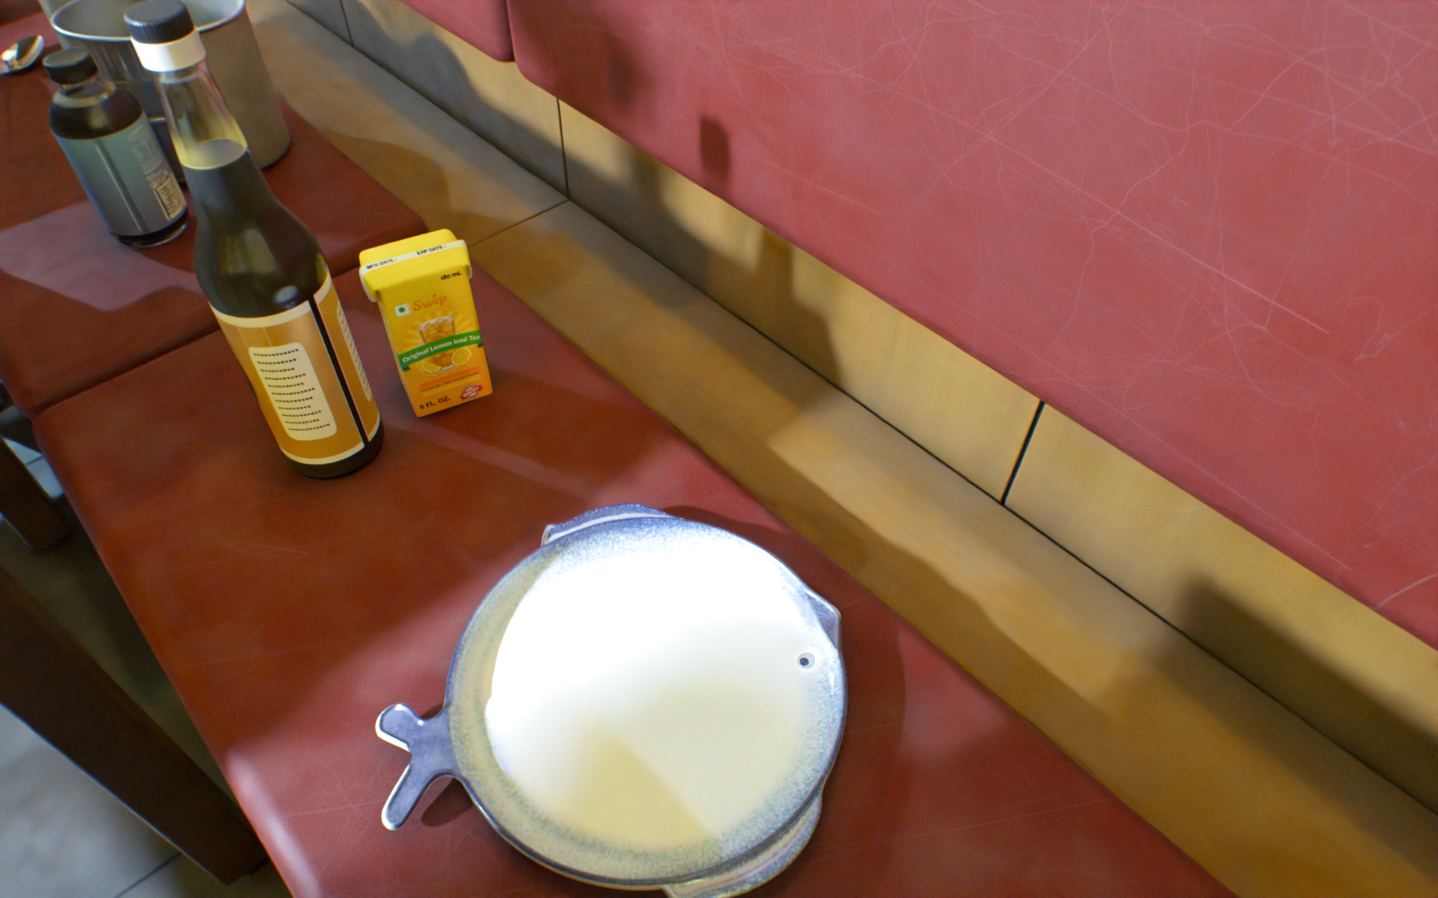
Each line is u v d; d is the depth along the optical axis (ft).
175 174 2.456
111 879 2.659
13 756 2.899
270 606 1.613
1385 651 1.457
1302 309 1.124
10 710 1.772
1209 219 1.155
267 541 1.706
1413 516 1.149
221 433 1.885
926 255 1.549
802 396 2.158
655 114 1.915
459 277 1.734
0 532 3.483
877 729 1.481
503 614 1.575
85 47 2.220
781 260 2.116
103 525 1.730
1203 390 1.284
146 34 1.196
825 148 1.598
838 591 1.656
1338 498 1.212
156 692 3.057
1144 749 1.592
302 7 3.542
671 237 2.411
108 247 2.303
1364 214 1.020
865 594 1.660
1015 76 1.257
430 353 1.821
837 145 1.573
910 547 1.874
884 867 1.338
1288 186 1.065
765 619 1.583
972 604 1.785
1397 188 0.984
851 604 1.638
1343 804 1.531
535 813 1.354
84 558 3.411
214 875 2.537
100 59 2.234
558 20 2.005
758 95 1.656
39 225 2.362
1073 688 1.669
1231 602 1.639
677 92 1.824
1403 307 1.038
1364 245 1.036
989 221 1.415
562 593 1.611
